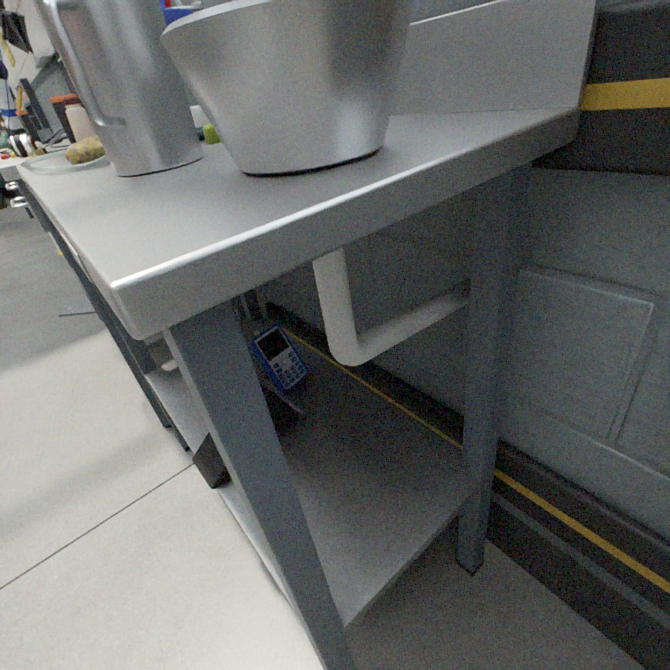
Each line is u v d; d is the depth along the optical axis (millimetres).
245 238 194
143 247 199
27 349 1978
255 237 196
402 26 258
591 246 430
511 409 635
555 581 752
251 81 241
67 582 947
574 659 692
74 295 2488
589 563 655
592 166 374
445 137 324
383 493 661
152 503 1098
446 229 576
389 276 728
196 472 1165
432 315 518
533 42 353
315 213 214
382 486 673
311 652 758
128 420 1407
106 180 420
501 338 493
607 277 432
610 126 349
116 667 787
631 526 532
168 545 987
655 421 461
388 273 726
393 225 659
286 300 1156
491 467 649
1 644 855
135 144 392
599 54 333
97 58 351
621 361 462
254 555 932
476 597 792
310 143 271
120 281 166
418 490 656
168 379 1028
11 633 871
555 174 426
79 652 819
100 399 1537
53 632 859
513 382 607
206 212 239
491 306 464
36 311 2367
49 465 1282
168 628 831
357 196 228
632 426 486
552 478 607
